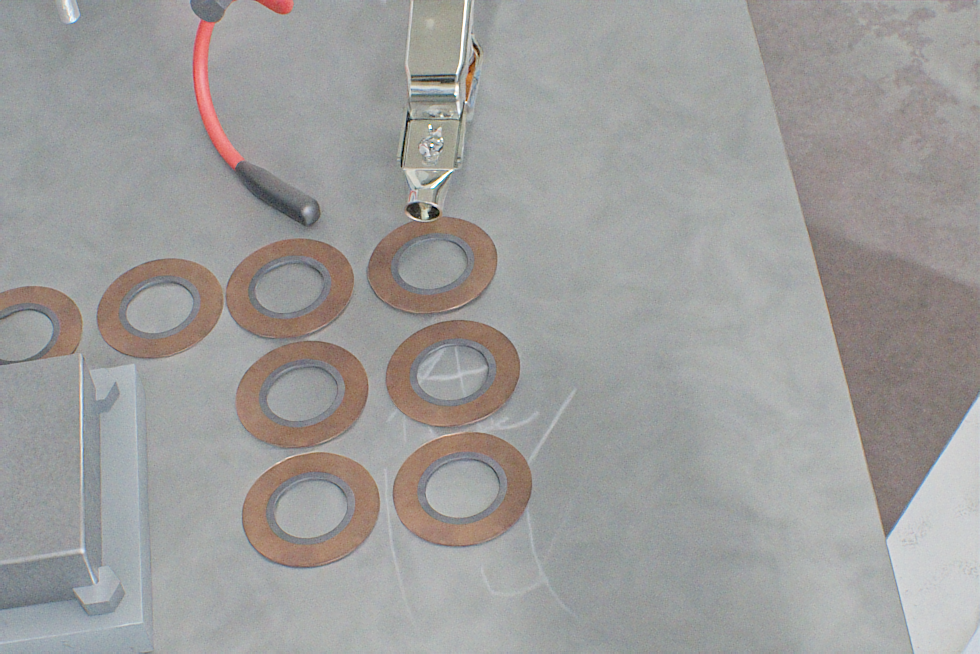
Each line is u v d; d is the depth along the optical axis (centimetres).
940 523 145.9
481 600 99.2
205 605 100.5
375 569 100.7
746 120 114.0
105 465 103.1
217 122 115.8
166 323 110.3
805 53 238.7
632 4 119.7
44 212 115.5
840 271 221.1
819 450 101.9
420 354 107.2
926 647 140.7
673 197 111.5
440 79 113.1
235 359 108.5
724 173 112.1
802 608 97.2
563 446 103.5
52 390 102.0
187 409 107.1
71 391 101.8
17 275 113.2
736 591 98.1
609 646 97.2
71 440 100.2
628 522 100.8
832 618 96.8
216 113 118.2
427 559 100.8
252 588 100.8
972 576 143.3
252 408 106.4
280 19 121.9
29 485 99.0
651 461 102.5
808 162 229.8
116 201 115.4
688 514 100.7
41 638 98.0
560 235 110.9
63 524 97.6
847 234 223.7
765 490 101.0
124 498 101.9
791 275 107.9
